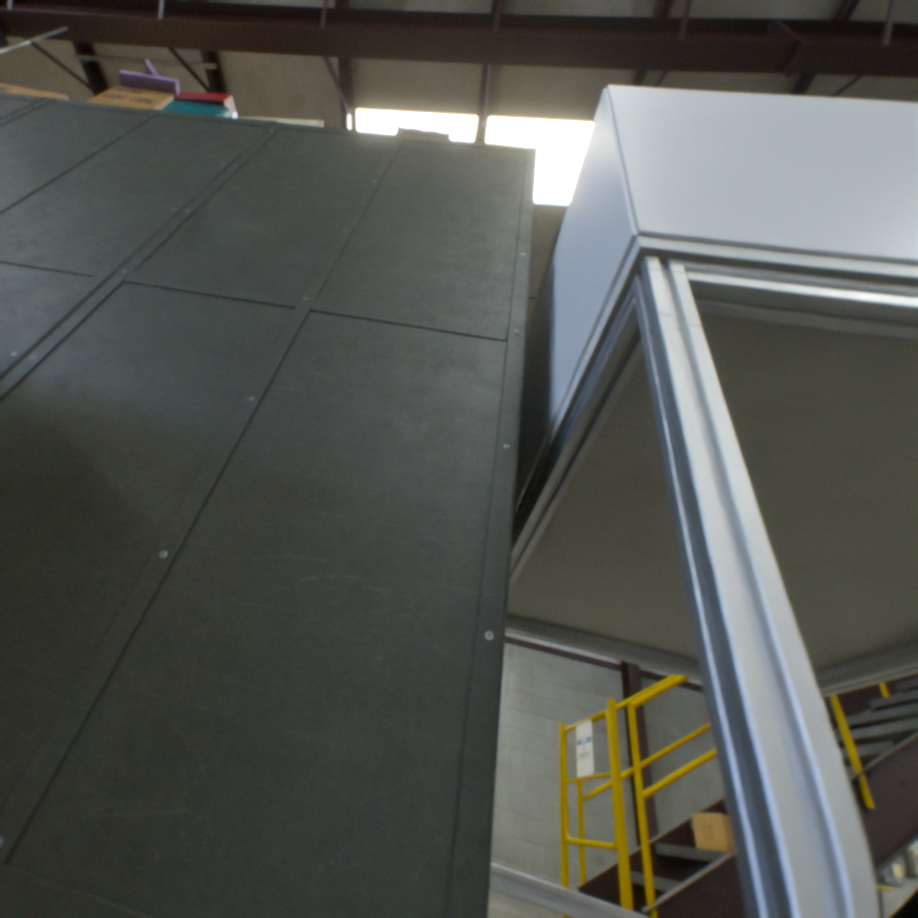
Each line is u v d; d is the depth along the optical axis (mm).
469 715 524
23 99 1807
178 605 602
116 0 4717
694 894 2409
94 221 1230
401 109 5203
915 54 3616
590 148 965
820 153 720
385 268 1096
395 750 506
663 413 440
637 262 577
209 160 1480
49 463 742
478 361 896
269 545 656
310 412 813
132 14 4637
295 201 1307
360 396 837
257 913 431
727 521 350
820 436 709
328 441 773
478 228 1217
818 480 775
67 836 464
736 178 667
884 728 3149
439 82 4973
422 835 463
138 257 1116
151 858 453
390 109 5214
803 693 271
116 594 611
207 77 5105
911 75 3709
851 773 2779
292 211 1270
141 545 655
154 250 1139
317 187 1363
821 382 641
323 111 5339
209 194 1325
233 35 4129
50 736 512
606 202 742
